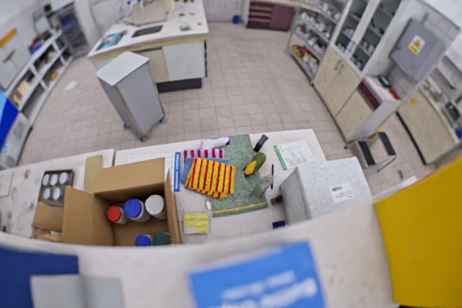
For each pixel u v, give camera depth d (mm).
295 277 183
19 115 1480
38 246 206
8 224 473
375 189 1818
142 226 667
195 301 162
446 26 507
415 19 768
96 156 790
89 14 2427
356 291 232
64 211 394
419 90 1961
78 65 2787
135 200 607
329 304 224
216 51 2974
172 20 1801
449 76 1449
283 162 878
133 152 843
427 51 763
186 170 791
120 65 1279
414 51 906
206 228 691
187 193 767
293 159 891
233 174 815
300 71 2873
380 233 293
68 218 400
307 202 554
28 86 1729
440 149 1699
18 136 1479
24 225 519
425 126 1988
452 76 1377
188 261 259
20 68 1363
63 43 2436
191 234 681
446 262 113
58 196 632
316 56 2314
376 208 318
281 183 782
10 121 1267
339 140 2147
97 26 2927
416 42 842
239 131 2070
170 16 1899
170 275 243
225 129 2069
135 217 585
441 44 622
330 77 2135
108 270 227
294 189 648
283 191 760
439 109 1688
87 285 200
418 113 2104
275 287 176
